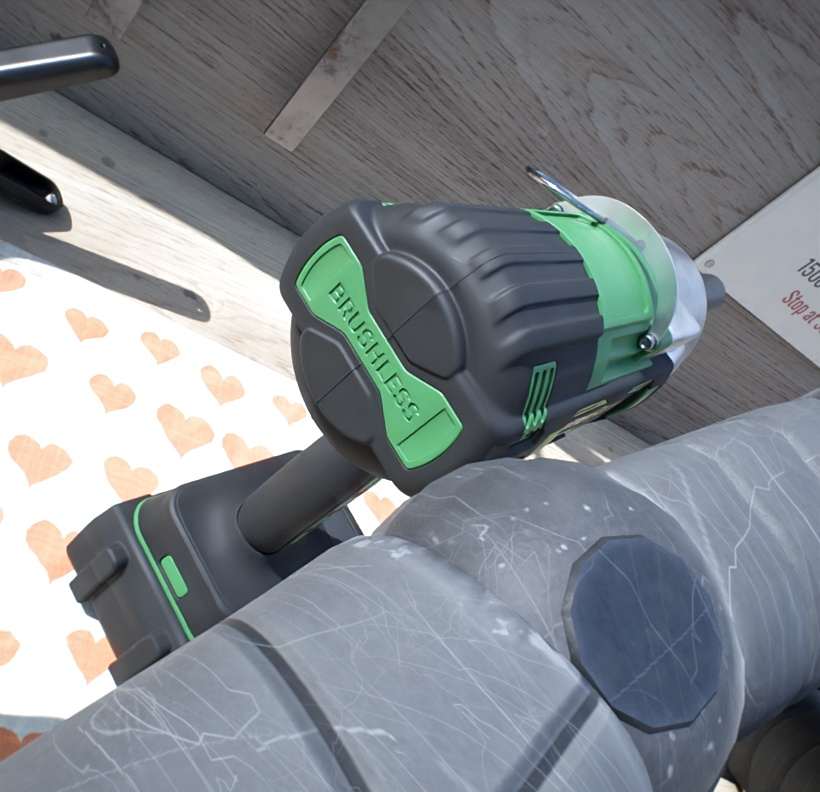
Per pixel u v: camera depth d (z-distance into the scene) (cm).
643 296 24.0
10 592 32.1
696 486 5.8
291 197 58.2
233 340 49.4
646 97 53.7
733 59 52.1
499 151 56.2
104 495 37.3
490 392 17.8
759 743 12.3
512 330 17.6
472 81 52.3
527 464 5.7
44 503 35.2
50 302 41.6
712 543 5.6
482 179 57.9
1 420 36.0
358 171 56.9
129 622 31.4
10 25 48.3
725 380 75.3
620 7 49.3
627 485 5.8
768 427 6.7
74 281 43.5
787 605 5.6
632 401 27.2
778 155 57.5
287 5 48.2
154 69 50.8
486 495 5.3
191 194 55.0
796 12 50.0
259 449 45.5
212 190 56.8
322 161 56.2
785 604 5.6
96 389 40.4
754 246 63.0
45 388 38.5
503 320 17.5
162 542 31.1
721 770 5.2
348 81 49.2
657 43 51.0
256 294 53.5
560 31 50.2
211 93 52.1
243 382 47.7
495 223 18.8
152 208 51.4
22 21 48.2
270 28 49.2
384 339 18.7
